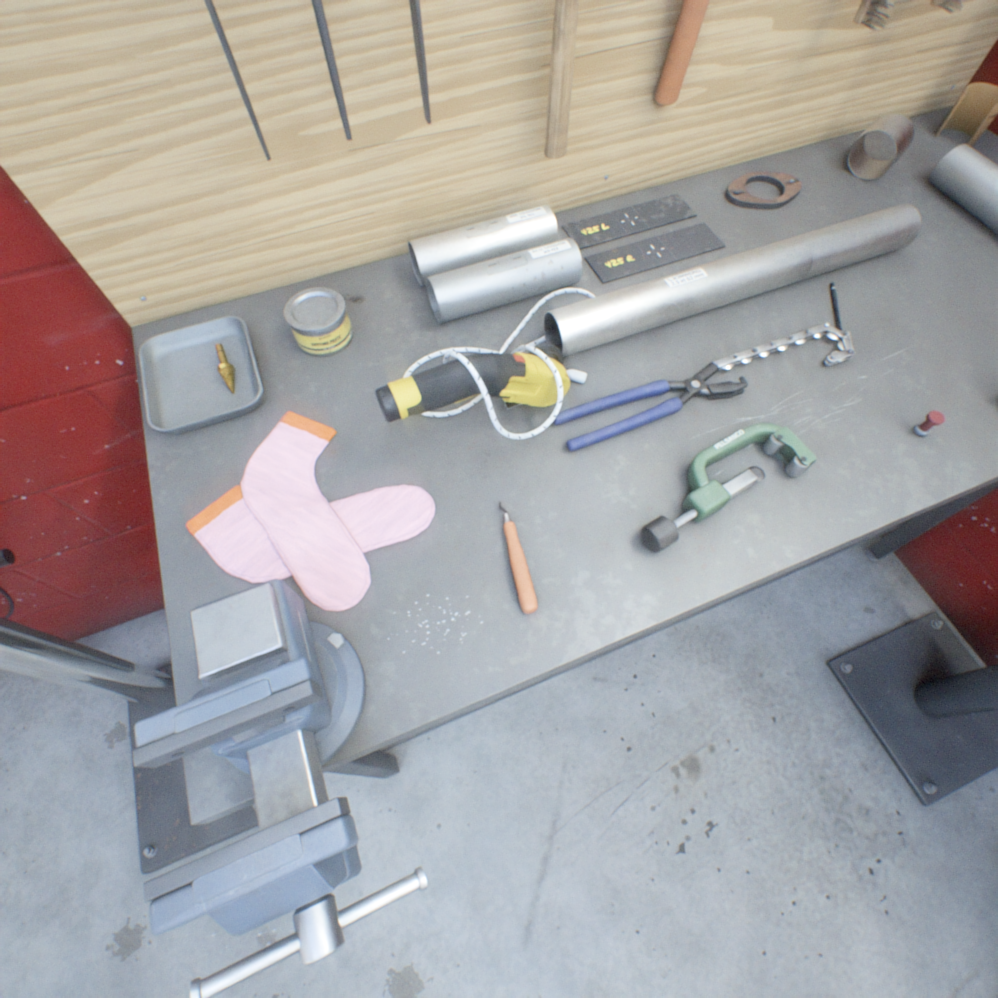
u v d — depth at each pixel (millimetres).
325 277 841
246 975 383
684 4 694
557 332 773
